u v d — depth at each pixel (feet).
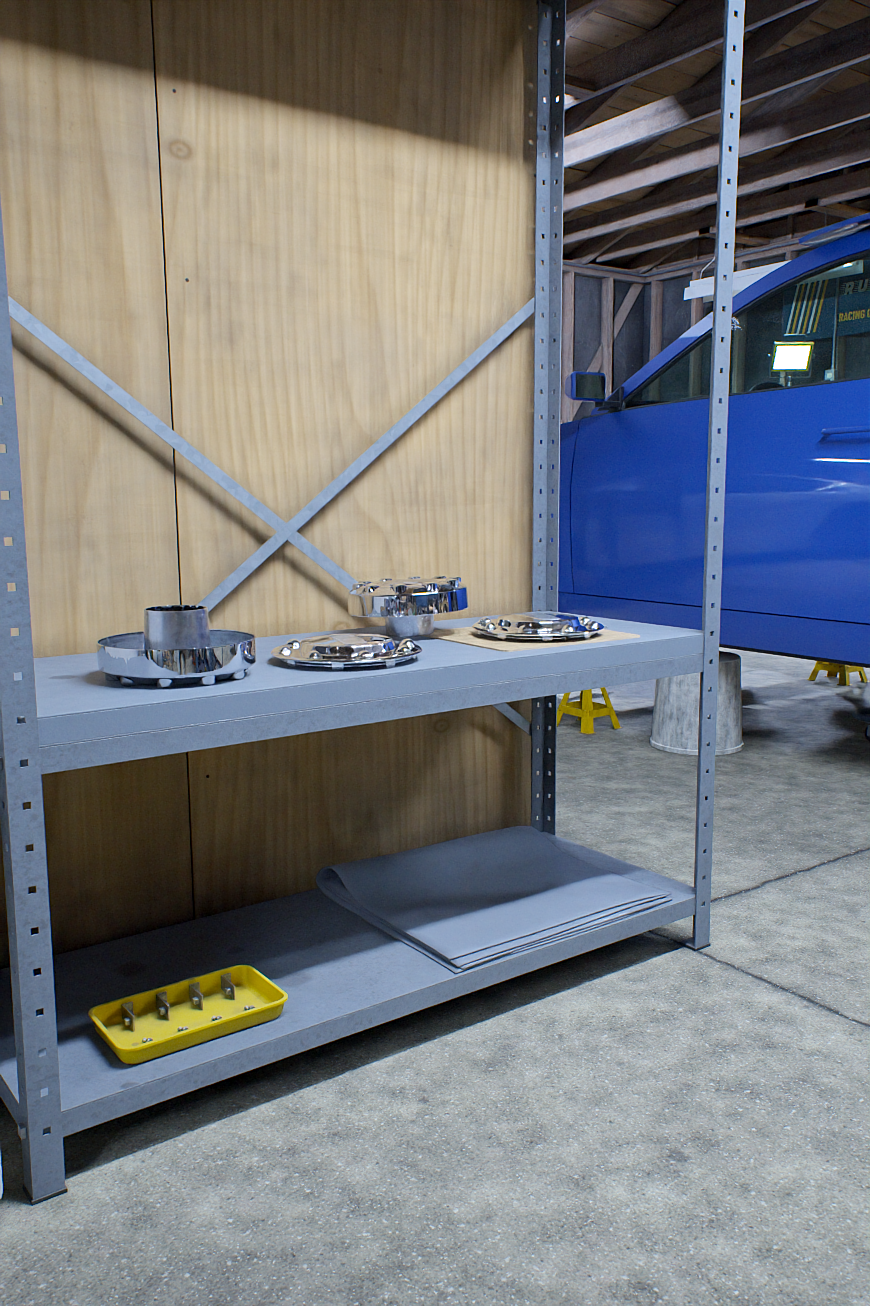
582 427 11.965
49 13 5.256
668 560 11.033
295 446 6.306
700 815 6.377
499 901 6.300
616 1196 4.267
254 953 5.708
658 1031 5.547
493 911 6.126
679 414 10.862
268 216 6.036
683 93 16.374
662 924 6.312
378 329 6.540
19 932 4.085
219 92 5.790
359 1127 4.731
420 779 7.149
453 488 7.016
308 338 6.271
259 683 4.699
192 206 5.777
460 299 6.867
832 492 9.410
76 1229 4.108
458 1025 5.617
